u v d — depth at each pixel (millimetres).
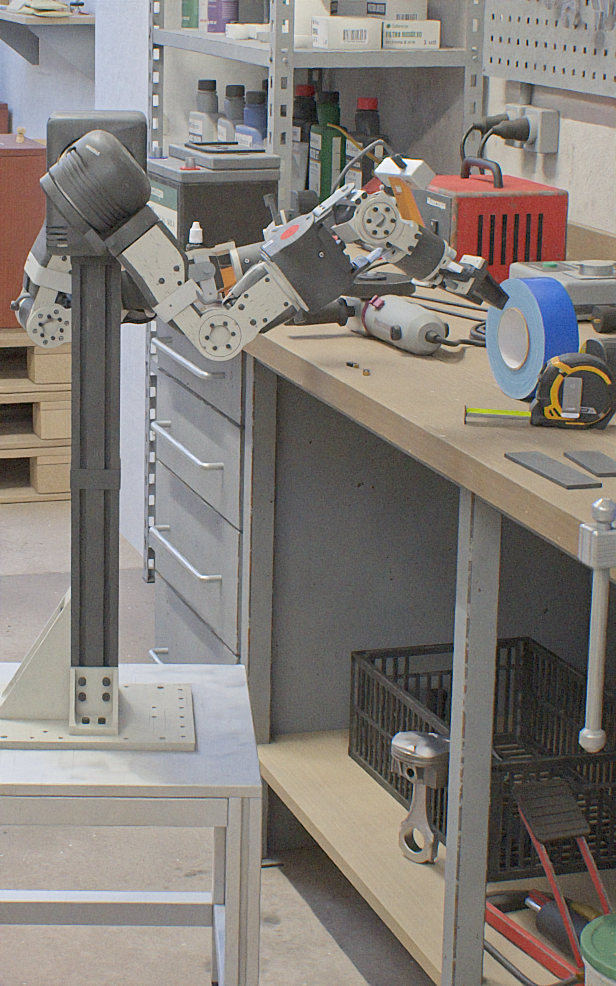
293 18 4069
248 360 3477
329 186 4545
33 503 5854
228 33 4548
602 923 2569
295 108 4746
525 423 2643
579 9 3598
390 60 4130
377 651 3506
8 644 4714
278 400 3516
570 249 3789
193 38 4594
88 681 2852
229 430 3593
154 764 2747
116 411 2787
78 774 2713
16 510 5784
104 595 2846
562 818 2854
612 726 3674
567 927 2788
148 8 4920
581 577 3703
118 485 2805
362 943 3344
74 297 2758
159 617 4076
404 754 3077
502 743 3583
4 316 5807
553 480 2363
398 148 4652
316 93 5135
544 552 3678
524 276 3416
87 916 3158
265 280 2580
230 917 2718
